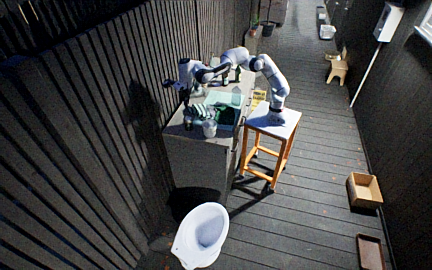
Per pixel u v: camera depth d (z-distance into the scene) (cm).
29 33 227.6
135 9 123.4
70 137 94.8
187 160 188.1
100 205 124.8
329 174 253.1
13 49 216.0
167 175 210.6
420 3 210.6
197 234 186.4
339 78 412.0
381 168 230.6
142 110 149.5
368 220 213.2
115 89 119.9
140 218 173.5
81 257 116.9
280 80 164.4
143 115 152.5
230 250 193.7
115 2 334.7
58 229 99.7
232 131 173.7
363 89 316.4
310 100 359.6
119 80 121.7
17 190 79.1
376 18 313.9
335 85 393.9
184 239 163.9
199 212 180.7
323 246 196.5
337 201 228.3
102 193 121.3
